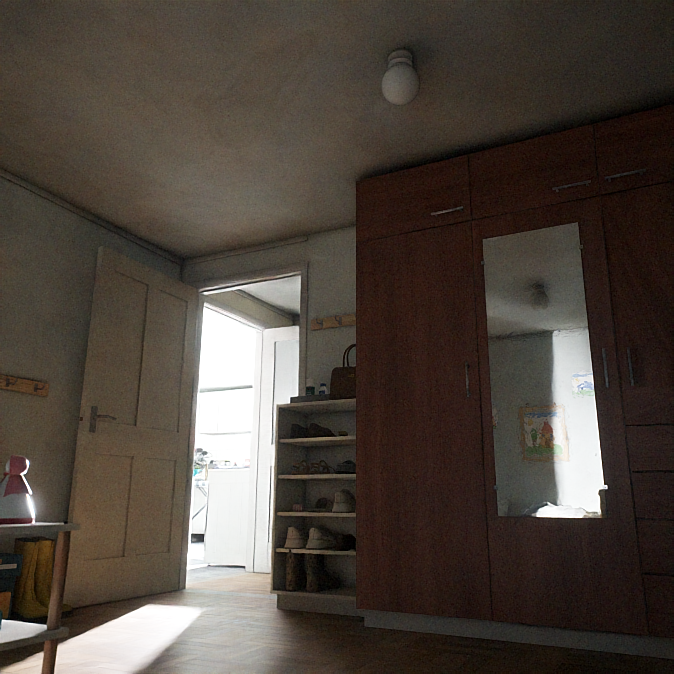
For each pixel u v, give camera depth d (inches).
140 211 154.87
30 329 138.12
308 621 119.87
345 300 157.80
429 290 122.04
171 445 163.65
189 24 94.42
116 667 86.27
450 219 123.53
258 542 203.48
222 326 255.31
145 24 94.53
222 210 153.95
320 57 101.07
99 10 92.00
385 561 113.63
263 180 139.50
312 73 104.81
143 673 83.24
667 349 100.89
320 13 92.09
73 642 101.63
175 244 174.46
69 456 143.53
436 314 120.22
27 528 54.88
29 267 139.64
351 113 115.40
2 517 58.22
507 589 103.37
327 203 149.95
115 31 96.00
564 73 104.58
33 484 134.71
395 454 117.44
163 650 96.10
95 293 147.72
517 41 97.43
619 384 102.87
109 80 107.06
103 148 127.52
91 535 138.89
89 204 151.49
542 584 101.21
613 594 96.49
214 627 113.74
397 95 97.81
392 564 112.92
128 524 147.92
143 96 111.13
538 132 121.02
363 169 134.62
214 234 167.75
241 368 335.02
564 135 116.95
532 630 102.84
